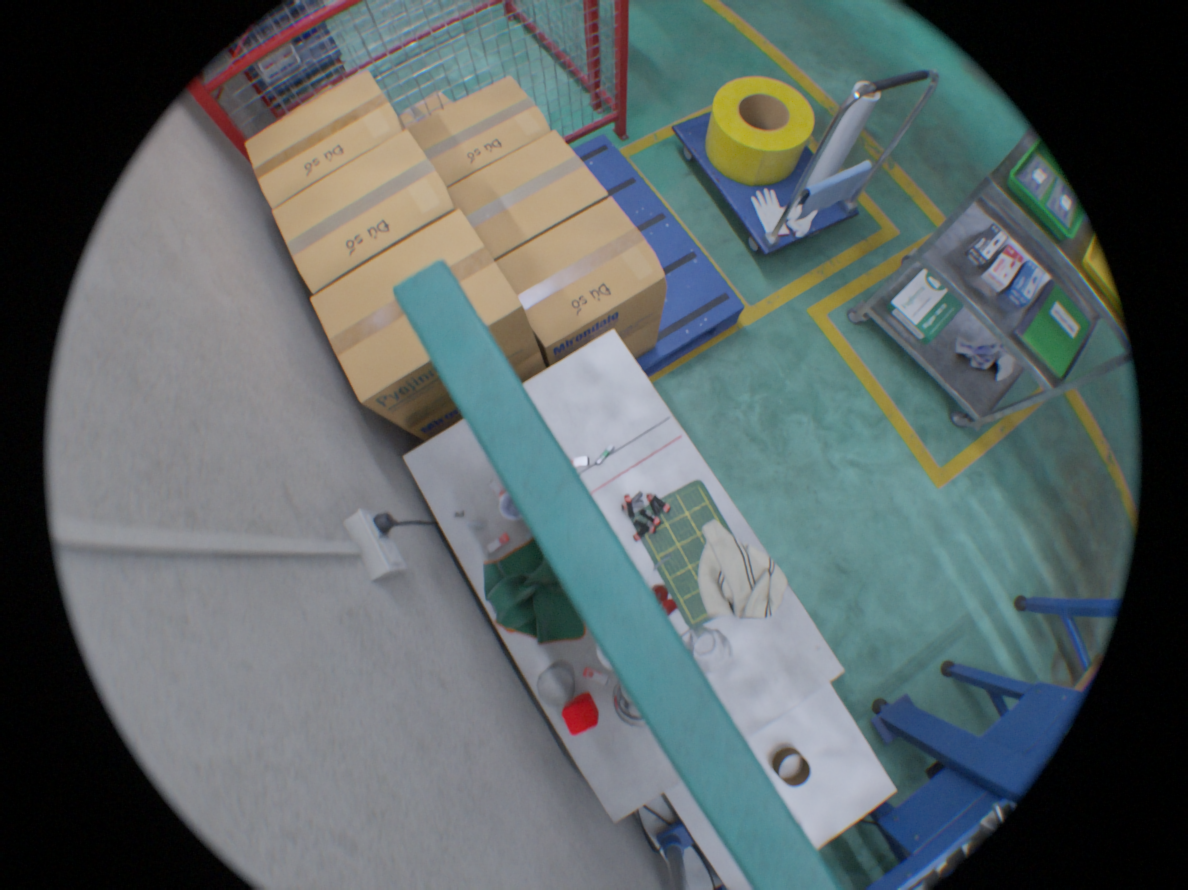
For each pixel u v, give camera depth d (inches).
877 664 63.70
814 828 41.86
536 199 52.37
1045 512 66.50
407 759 22.91
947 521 67.11
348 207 42.40
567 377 42.73
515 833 27.61
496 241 51.47
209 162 41.83
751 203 72.22
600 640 17.00
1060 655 61.96
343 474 36.09
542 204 52.20
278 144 44.67
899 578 65.89
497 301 39.56
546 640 37.74
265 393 30.97
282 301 43.56
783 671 37.09
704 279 70.13
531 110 55.13
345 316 39.99
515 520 40.39
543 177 52.92
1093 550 64.74
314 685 20.03
